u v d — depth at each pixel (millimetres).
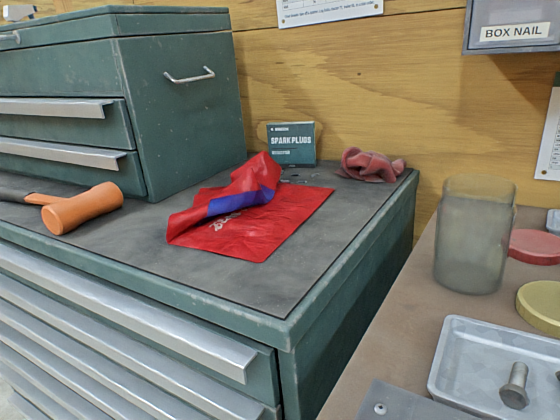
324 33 742
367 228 541
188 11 677
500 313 430
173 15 651
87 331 591
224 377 466
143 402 568
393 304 459
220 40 755
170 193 707
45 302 670
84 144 709
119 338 571
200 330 446
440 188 740
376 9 673
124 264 505
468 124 671
